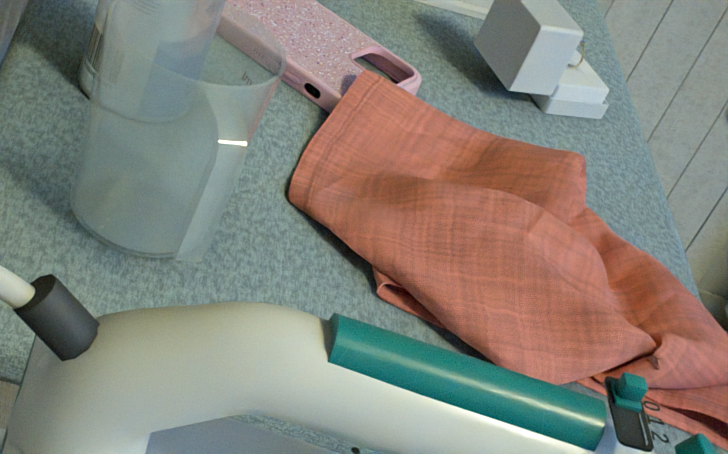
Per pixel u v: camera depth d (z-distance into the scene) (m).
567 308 0.585
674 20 2.035
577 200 0.681
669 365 0.584
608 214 0.722
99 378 0.326
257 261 0.576
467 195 0.622
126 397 0.327
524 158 0.676
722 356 0.606
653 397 0.599
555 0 0.780
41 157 0.579
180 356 0.326
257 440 0.400
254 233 0.591
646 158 0.793
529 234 0.611
